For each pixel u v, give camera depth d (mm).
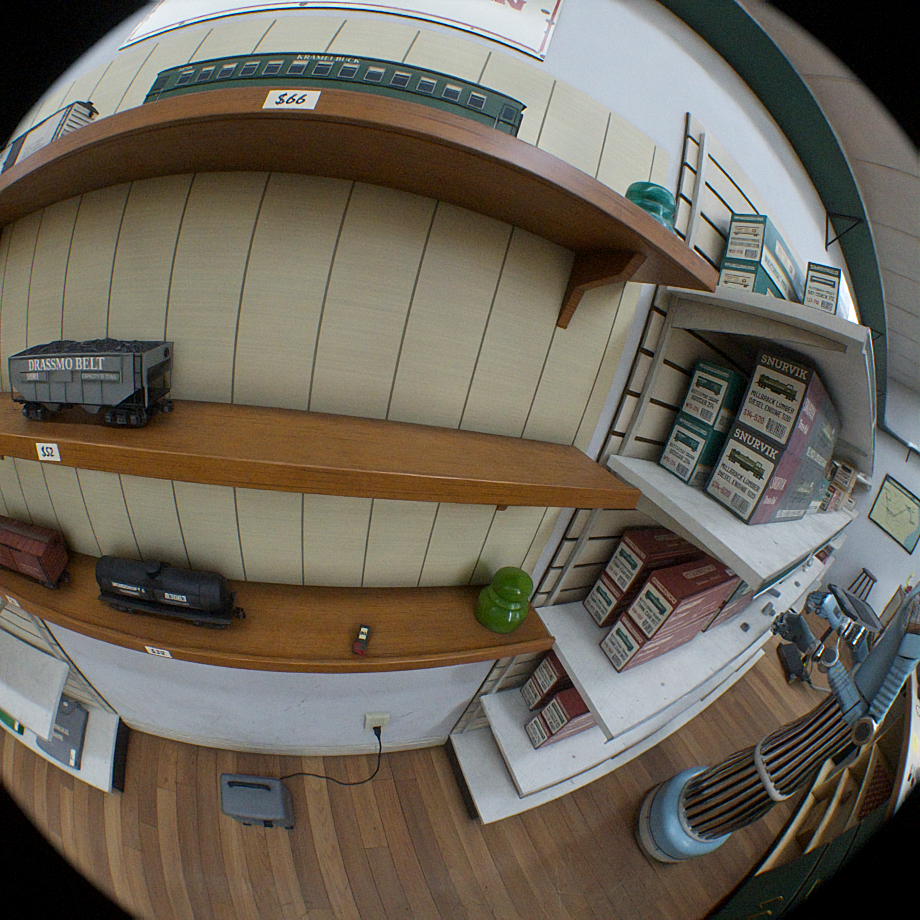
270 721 733
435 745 1076
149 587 315
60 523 308
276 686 653
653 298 471
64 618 229
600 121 297
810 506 672
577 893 469
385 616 510
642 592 566
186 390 330
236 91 102
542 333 441
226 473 244
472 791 837
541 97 268
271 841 516
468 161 206
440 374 428
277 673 629
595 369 493
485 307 403
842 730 284
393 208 314
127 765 460
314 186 274
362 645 433
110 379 200
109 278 222
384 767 941
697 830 503
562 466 440
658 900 332
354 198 296
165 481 367
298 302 335
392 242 334
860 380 246
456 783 937
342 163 233
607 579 695
